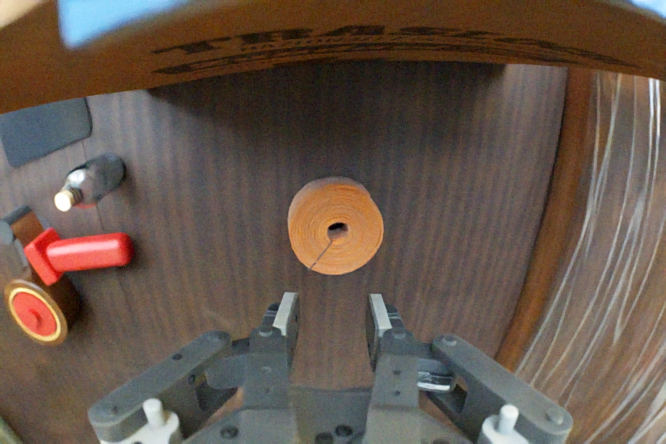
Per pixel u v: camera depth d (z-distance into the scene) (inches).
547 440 2.52
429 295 17.71
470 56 9.47
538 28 3.03
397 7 2.58
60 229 12.47
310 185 13.42
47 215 12.05
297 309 6.09
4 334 14.16
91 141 11.24
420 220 15.50
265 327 4.67
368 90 12.48
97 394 17.29
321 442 2.69
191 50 3.99
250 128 12.37
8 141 10.06
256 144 12.69
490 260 17.46
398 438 2.38
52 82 3.19
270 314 5.62
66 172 11.50
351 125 13.00
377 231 13.86
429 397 4.45
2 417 17.60
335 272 14.31
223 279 15.08
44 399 16.99
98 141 11.31
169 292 14.89
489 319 19.69
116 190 12.34
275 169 13.28
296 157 13.21
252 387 3.14
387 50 7.73
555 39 3.64
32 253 10.73
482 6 2.32
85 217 12.52
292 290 15.99
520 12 2.35
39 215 11.89
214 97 11.59
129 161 11.96
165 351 16.45
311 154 13.26
